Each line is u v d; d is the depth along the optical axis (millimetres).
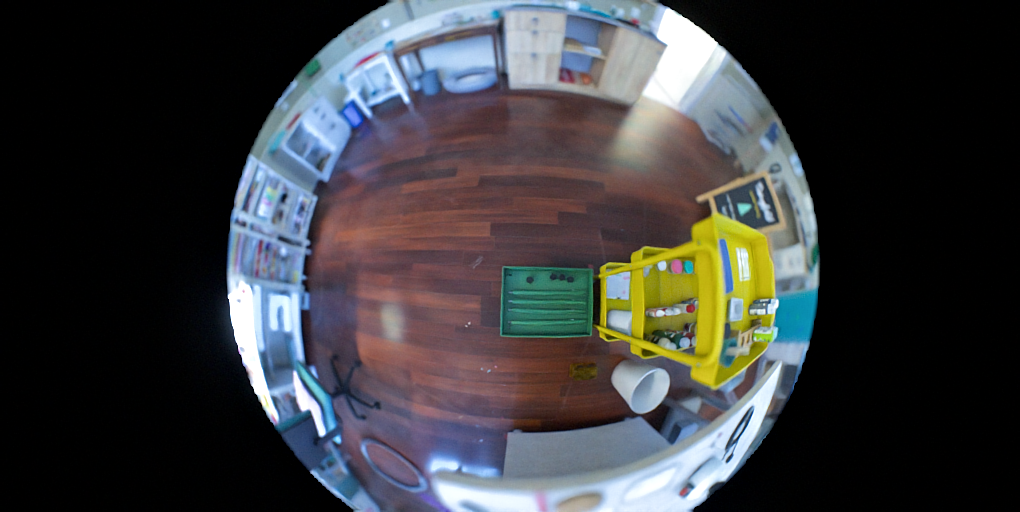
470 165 1127
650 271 583
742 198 679
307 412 266
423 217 1067
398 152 1169
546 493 107
